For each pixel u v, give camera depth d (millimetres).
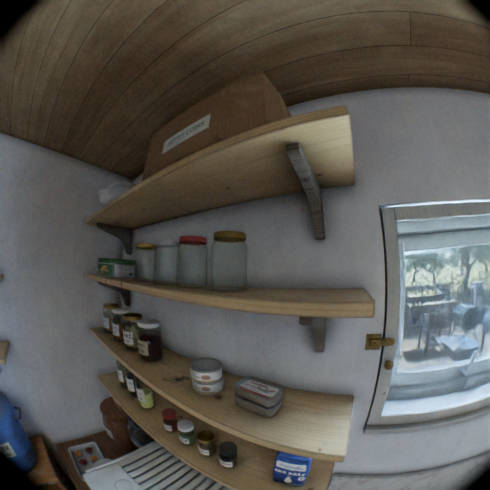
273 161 347
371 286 376
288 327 456
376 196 393
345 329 389
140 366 470
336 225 435
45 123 373
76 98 347
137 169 906
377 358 337
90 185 772
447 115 283
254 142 289
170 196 503
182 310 642
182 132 408
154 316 724
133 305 823
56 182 593
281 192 492
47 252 561
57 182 598
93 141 596
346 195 431
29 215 474
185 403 332
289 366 436
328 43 287
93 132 543
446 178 299
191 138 382
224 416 301
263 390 342
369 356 348
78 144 580
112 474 174
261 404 311
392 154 377
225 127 331
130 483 171
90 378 623
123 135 616
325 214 452
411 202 349
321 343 379
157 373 451
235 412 317
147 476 224
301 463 243
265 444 227
